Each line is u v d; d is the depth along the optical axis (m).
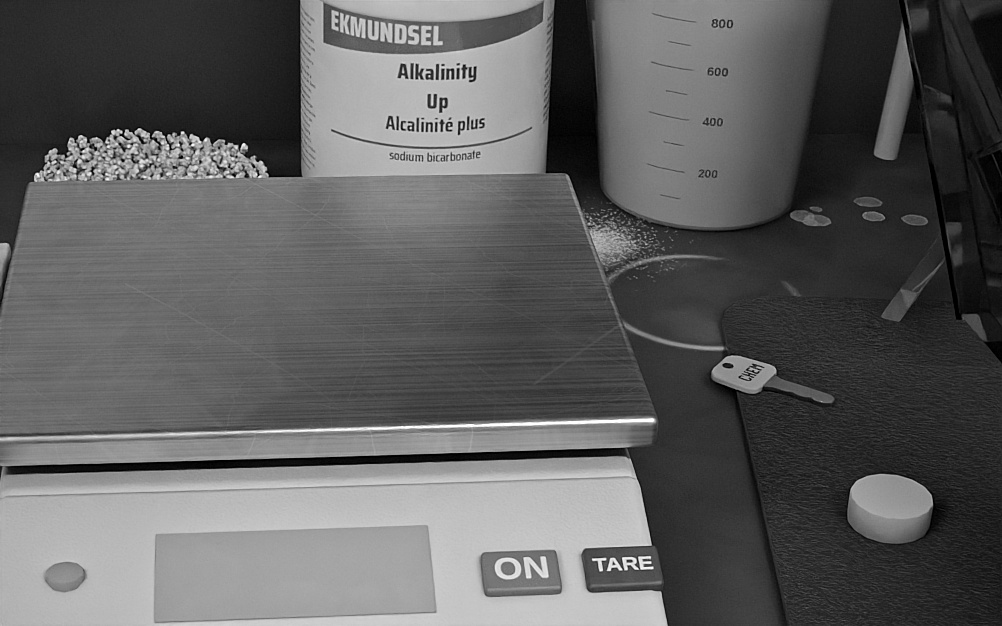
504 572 0.620
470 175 0.817
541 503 0.644
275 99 1.007
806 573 0.689
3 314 0.697
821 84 1.040
